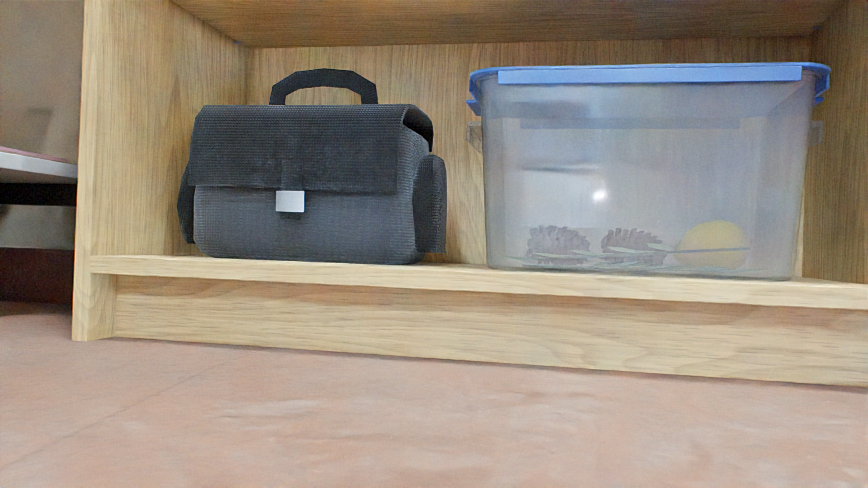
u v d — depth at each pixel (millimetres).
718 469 370
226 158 798
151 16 827
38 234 1145
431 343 709
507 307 695
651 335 667
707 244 748
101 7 741
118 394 495
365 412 468
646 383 611
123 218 789
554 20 884
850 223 749
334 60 1038
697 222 935
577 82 678
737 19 856
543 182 975
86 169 739
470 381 591
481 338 699
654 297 624
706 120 894
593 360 678
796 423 481
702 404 532
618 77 670
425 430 427
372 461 362
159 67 845
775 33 904
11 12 1161
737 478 356
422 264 865
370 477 337
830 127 821
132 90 797
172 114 875
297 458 363
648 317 668
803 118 910
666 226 942
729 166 927
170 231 880
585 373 651
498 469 356
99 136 745
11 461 342
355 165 767
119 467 339
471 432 427
